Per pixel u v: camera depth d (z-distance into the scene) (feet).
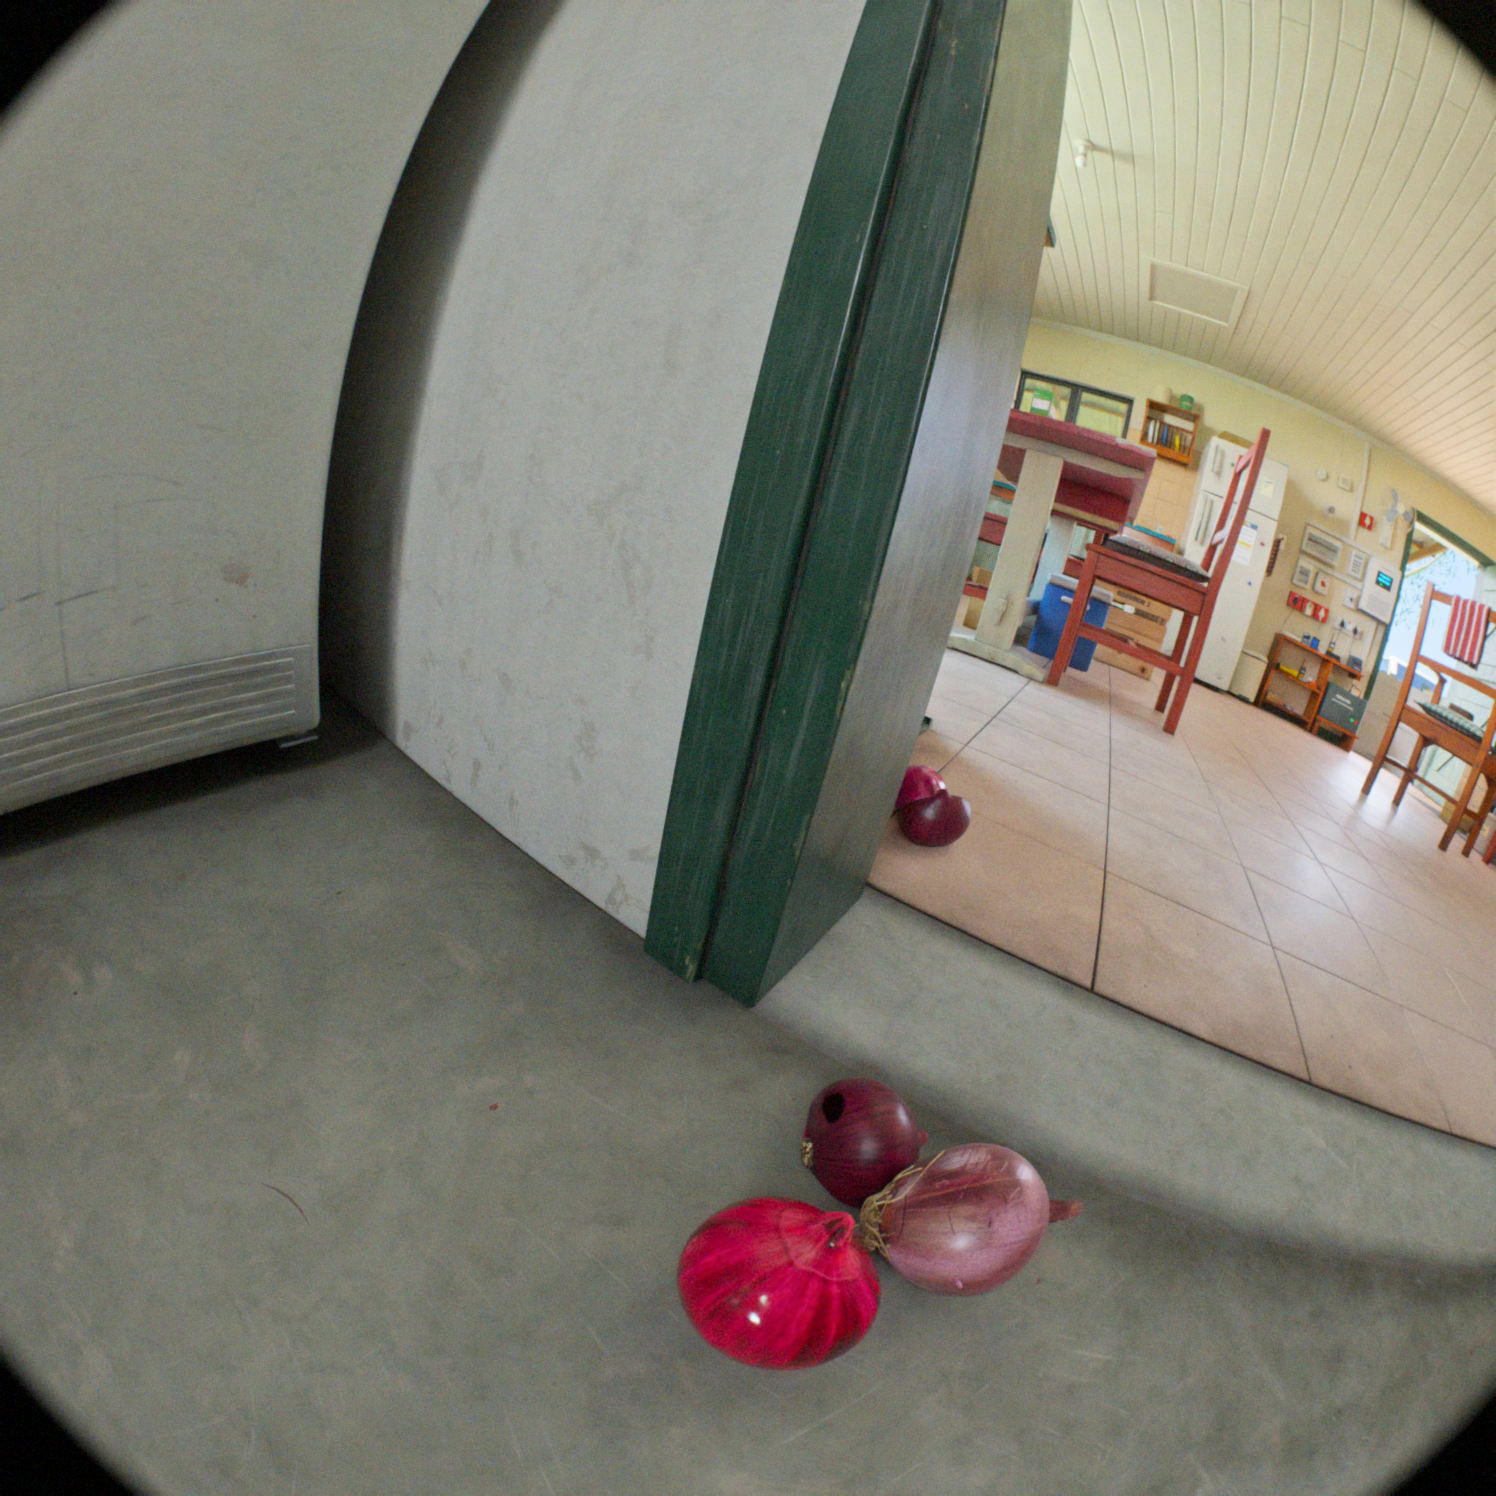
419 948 1.128
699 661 1.065
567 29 0.931
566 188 1.061
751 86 0.777
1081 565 9.098
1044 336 13.379
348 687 2.045
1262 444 4.090
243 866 1.125
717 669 1.049
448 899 1.294
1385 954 1.869
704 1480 0.350
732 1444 0.411
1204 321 9.158
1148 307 9.875
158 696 1.043
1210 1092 1.120
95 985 0.633
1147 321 10.575
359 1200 0.601
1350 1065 1.171
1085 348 12.905
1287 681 12.062
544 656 1.359
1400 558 9.451
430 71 0.779
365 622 1.864
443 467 1.457
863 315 0.821
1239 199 4.712
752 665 1.011
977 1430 0.429
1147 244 7.419
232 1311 0.324
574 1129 0.864
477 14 0.716
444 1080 0.867
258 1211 0.494
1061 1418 0.425
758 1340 0.468
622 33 0.859
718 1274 0.533
